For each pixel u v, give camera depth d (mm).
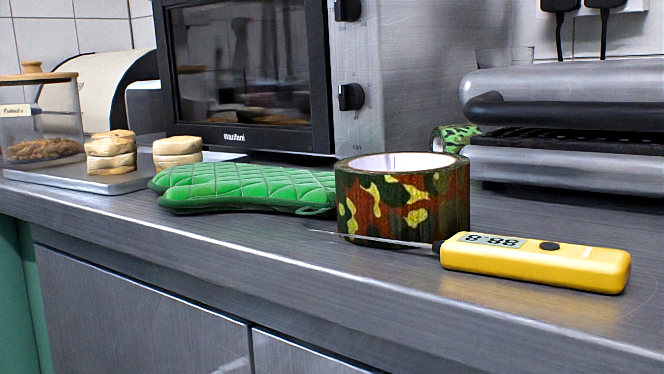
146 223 558
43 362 973
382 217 437
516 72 558
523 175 565
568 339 303
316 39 723
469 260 380
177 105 948
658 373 277
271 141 811
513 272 365
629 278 364
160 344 639
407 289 367
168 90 947
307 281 424
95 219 622
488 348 335
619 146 514
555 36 910
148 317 645
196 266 514
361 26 678
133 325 672
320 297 418
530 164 558
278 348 506
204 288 563
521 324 319
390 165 520
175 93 944
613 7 808
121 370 714
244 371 546
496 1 853
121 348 703
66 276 768
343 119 721
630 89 489
